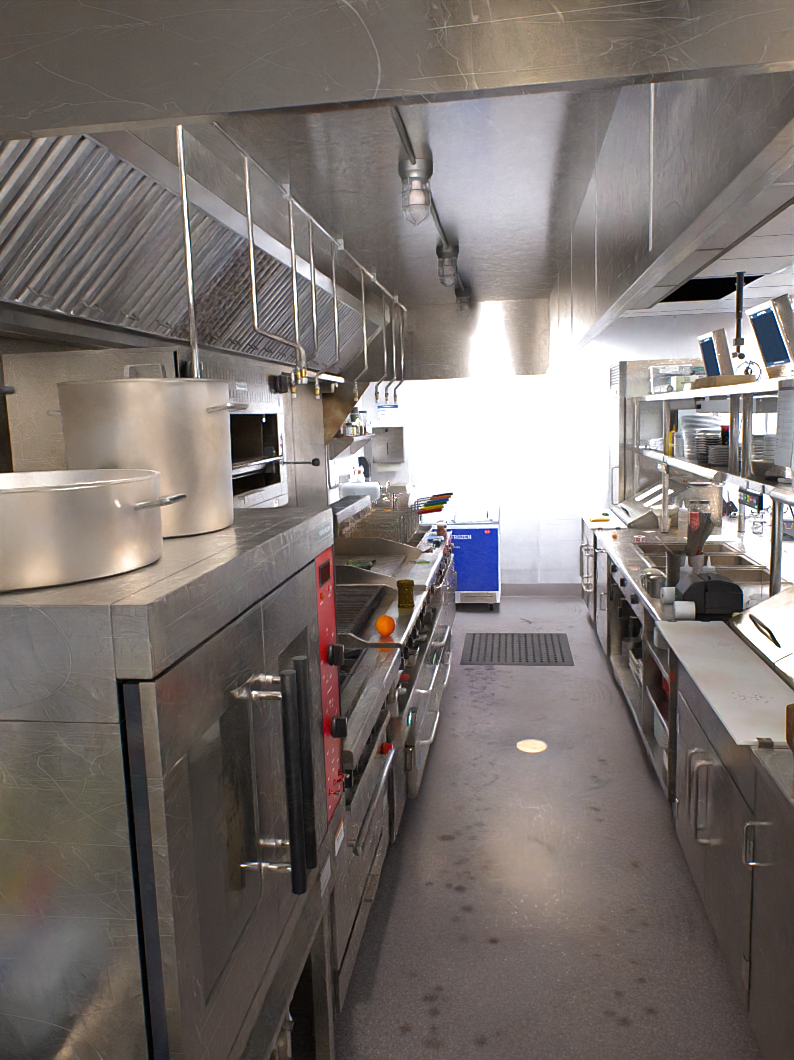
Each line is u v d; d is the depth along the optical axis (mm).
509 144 2418
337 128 2235
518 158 2554
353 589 3836
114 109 691
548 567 7699
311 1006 2192
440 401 7615
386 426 7721
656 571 3794
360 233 3524
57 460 2066
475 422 7598
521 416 7530
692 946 2664
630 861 3176
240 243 2849
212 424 1463
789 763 1933
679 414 6272
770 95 884
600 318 2320
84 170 1871
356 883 2428
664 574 4140
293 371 3168
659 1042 2267
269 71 668
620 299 1926
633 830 3408
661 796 3697
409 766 3427
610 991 2471
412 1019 2384
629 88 1895
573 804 3650
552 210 3233
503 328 5824
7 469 2271
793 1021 1782
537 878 3082
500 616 7055
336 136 2299
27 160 1705
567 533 7627
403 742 3073
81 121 696
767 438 3966
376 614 3532
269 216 2975
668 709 3603
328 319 4568
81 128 703
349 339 5334
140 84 685
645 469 6775
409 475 7756
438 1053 2254
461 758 4177
